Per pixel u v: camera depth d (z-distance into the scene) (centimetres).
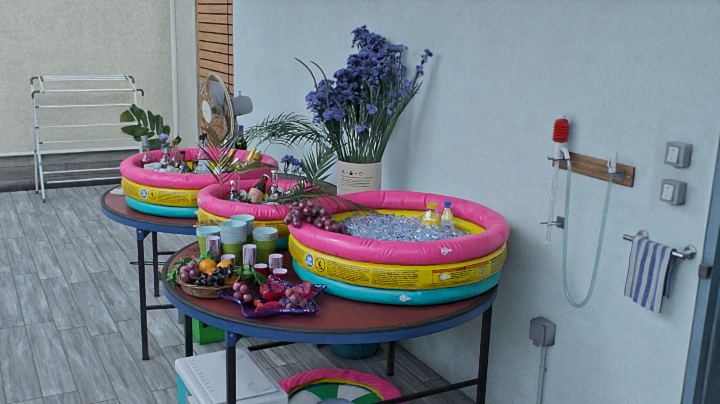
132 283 487.3
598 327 275.9
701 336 237.6
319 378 357.2
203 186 357.8
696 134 231.8
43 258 530.7
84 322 425.0
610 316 270.1
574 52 274.1
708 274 233.2
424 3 357.1
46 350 388.5
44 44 700.1
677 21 234.2
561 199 286.9
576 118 276.2
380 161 373.5
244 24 576.3
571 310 287.6
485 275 268.5
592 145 270.4
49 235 584.7
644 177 251.0
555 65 283.3
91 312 438.8
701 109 229.5
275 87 532.2
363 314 253.6
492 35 314.5
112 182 760.9
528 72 296.9
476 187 333.9
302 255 273.8
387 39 390.2
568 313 289.2
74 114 726.5
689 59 231.6
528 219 304.9
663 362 251.0
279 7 512.8
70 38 709.3
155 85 755.9
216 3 643.4
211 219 319.6
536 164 297.6
